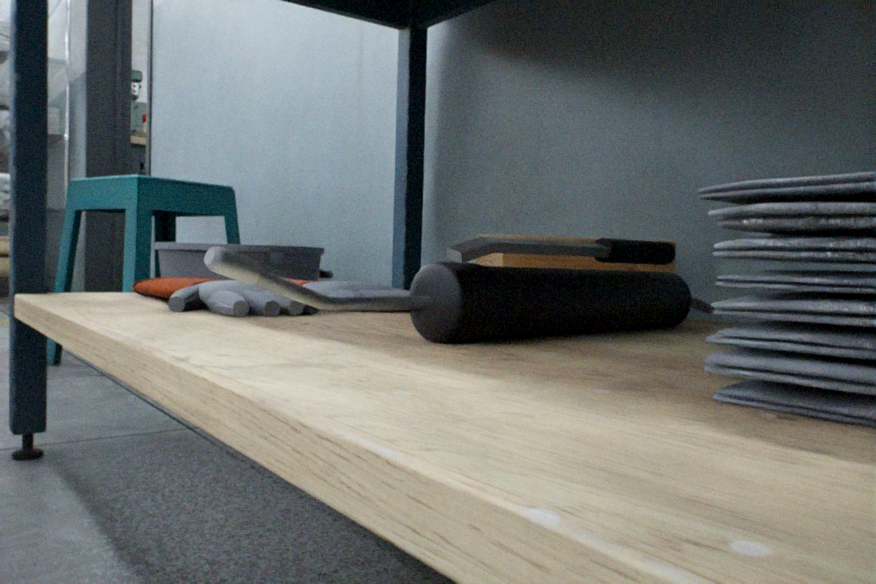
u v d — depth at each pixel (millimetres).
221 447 1063
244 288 782
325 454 266
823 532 171
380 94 1495
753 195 322
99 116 3776
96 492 856
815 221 299
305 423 279
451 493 206
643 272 695
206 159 2330
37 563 659
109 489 868
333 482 261
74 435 1116
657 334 655
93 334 576
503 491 195
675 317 709
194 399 382
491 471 213
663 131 946
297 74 1802
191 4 2440
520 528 183
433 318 528
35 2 948
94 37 3741
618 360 468
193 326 605
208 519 774
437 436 253
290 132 1835
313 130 1735
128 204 1640
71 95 4095
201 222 2370
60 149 4372
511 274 563
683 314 714
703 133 899
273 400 308
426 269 538
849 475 220
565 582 171
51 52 4610
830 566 152
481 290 528
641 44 973
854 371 291
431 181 1355
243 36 2079
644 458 232
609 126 1017
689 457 235
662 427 278
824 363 305
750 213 316
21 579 626
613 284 640
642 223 973
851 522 179
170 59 2628
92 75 3746
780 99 821
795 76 807
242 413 329
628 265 812
